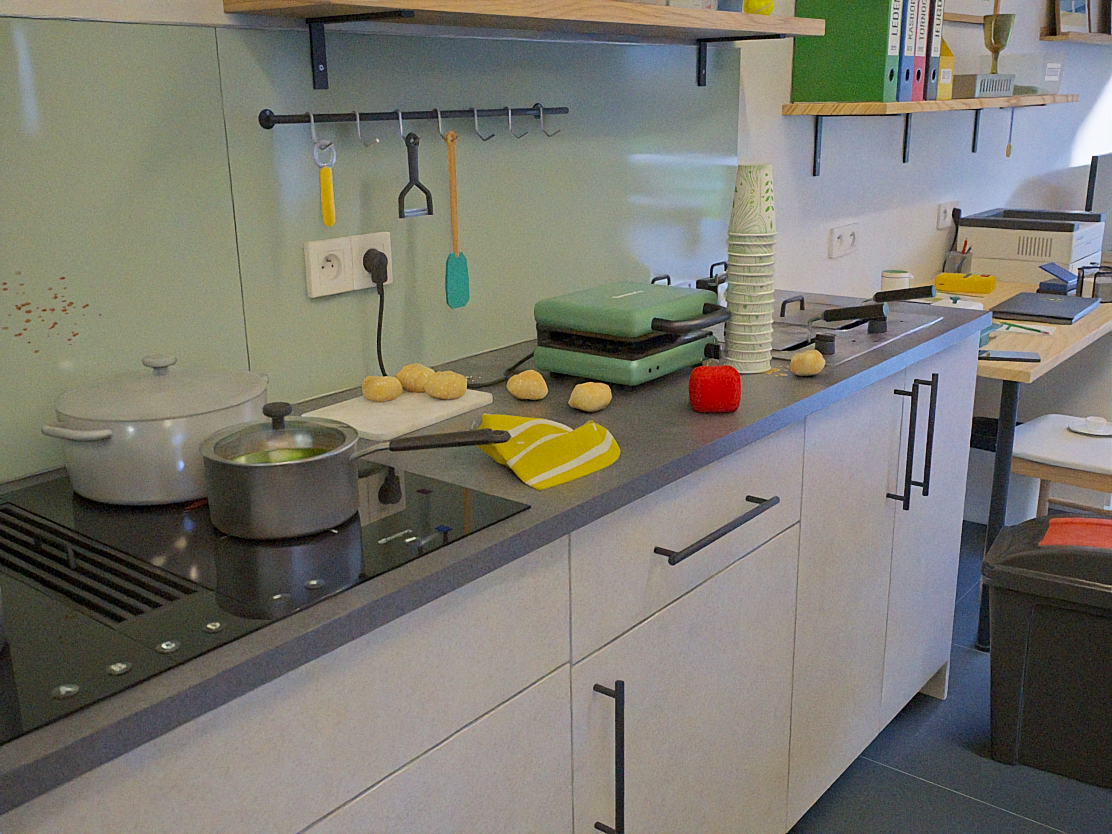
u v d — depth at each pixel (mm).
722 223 2587
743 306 1796
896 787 2242
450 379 1639
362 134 1706
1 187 1301
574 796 1388
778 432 1666
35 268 1347
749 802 1805
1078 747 2235
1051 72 3597
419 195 1820
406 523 1197
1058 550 2137
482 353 2002
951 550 2419
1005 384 2592
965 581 3169
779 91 2708
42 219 1344
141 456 1230
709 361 1914
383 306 1761
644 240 2348
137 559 1122
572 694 1347
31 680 886
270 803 993
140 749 877
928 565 2314
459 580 1114
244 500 1140
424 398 1667
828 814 2161
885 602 2150
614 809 1470
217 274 1546
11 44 1284
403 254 1814
